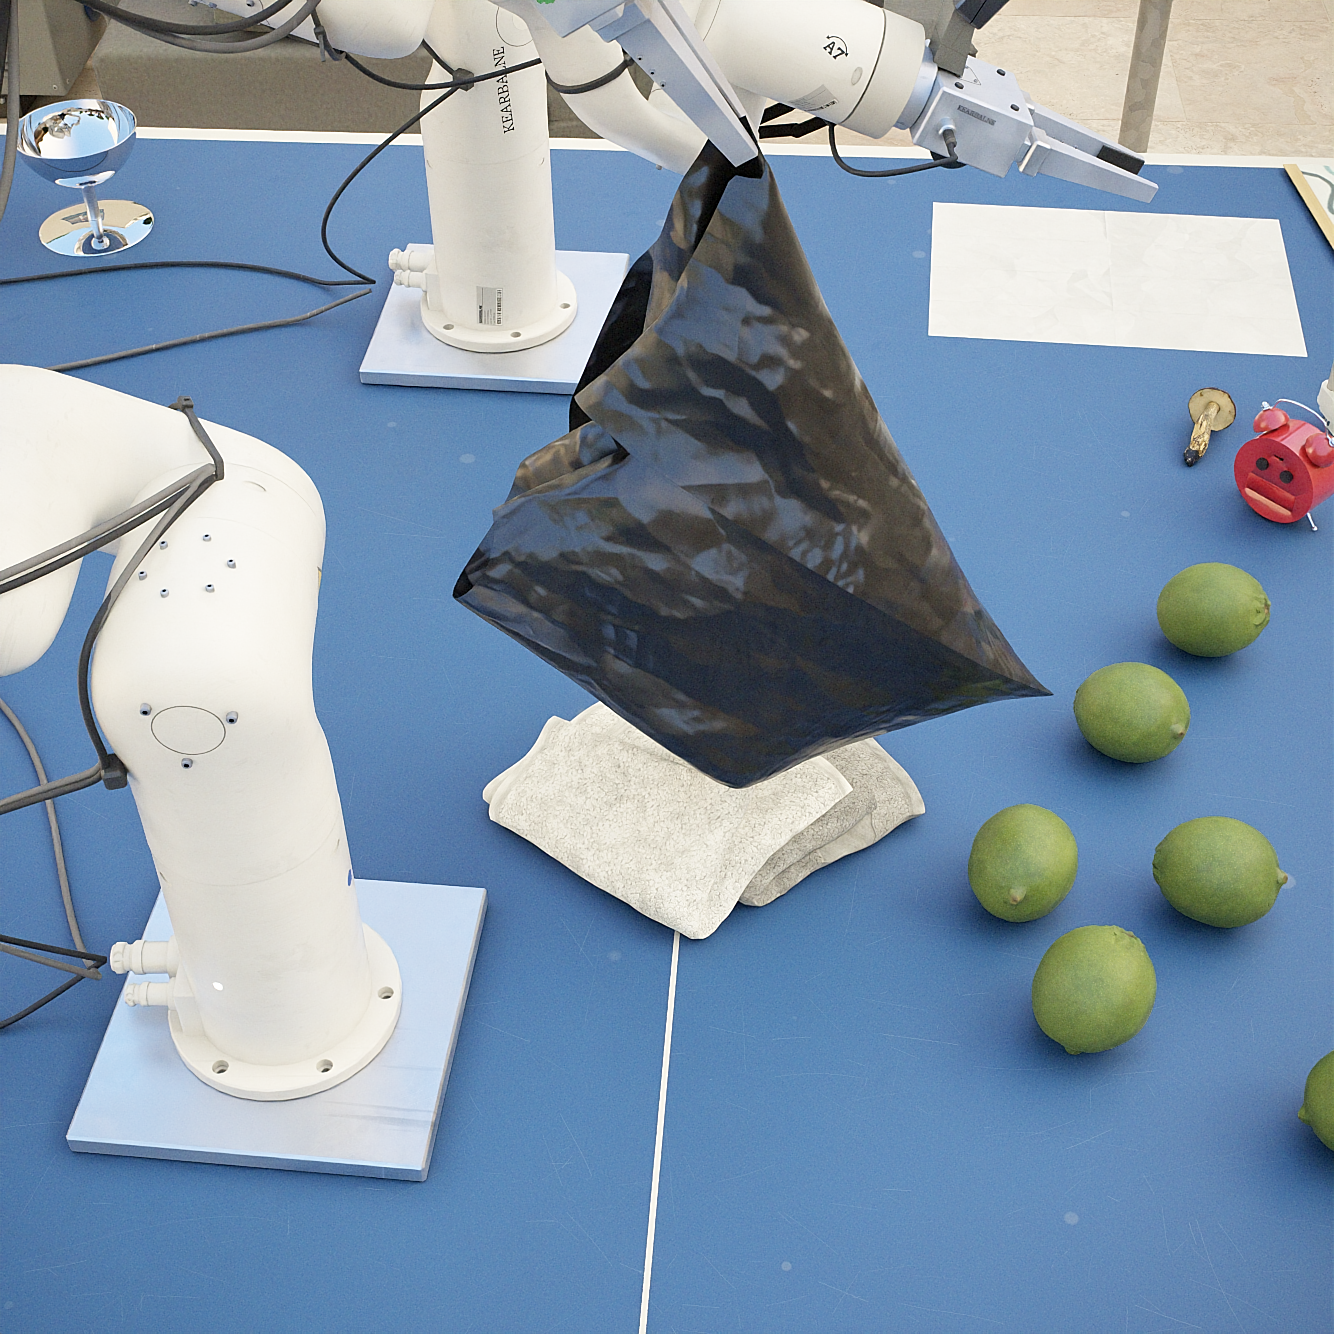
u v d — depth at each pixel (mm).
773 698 1003
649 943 1130
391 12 1112
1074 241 1685
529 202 1487
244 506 906
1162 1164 1020
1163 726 1191
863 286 1636
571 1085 1059
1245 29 3675
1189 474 1446
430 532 1405
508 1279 976
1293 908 1144
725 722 1000
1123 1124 1038
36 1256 987
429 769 1233
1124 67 3568
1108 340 1574
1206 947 1124
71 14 3422
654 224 1712
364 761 1239
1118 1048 1073
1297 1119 1039
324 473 1457
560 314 1566
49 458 880
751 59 1205
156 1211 1005
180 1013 1042
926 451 1469
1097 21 3706
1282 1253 982
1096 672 1224
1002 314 1603
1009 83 1277
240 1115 1031
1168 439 1477
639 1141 1033
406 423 1502
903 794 1193
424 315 1567
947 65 1240
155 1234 996
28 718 1270
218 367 1559
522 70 1412
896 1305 963
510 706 1274
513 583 949
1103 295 1622
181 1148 1018
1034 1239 989
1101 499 1425
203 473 903
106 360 1564
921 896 1154
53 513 865
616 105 1230
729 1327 956
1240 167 1775
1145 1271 975
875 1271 977
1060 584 1357
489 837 1191
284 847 938
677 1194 1010
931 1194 1008
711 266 890
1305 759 1232
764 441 925
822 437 934
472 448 1478
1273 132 3385
